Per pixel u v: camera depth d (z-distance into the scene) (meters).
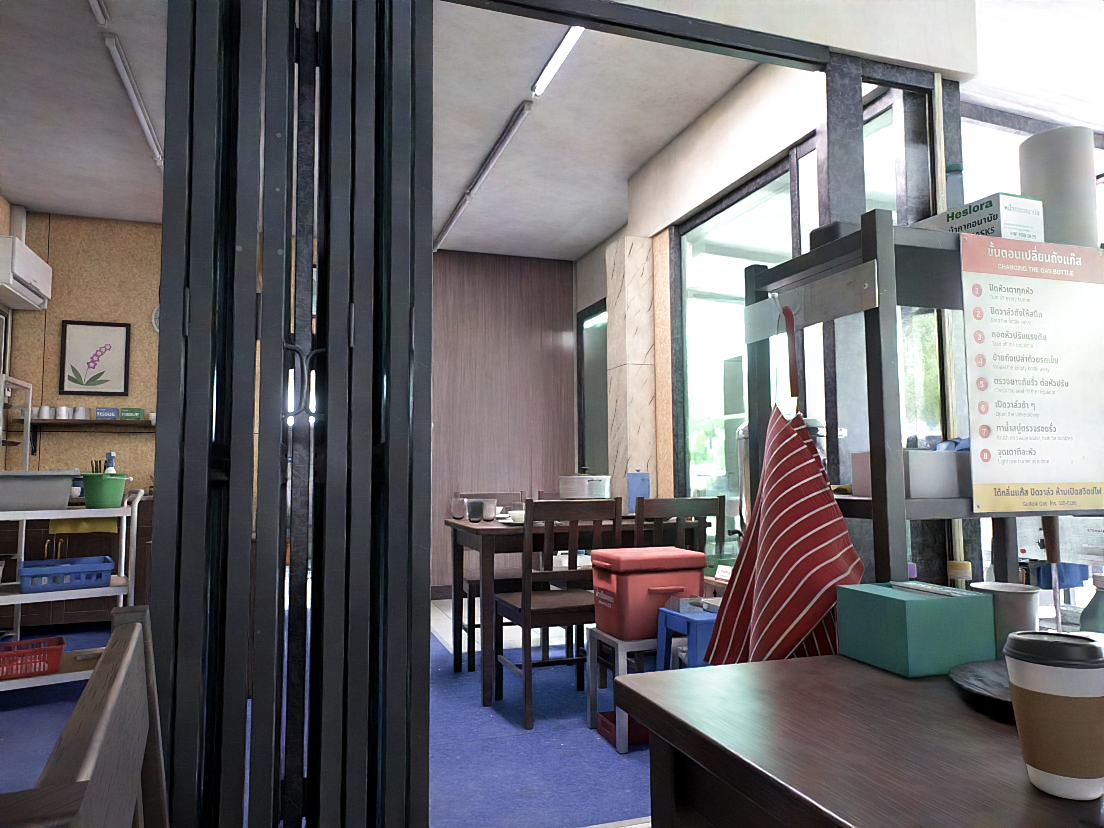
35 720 3.141
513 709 3.205
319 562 1.828
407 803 1.569
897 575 1.080
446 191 4.970
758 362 1.396
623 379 4.427
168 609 1.391
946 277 1.323
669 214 4.254
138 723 0.488
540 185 4.877
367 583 1.545
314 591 1.824
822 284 1.219
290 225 1.871
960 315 2.657
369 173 1.610
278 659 1.787
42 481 3.409
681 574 2.827
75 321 5.342
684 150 4.107
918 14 2.626
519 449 6.324
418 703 1.559
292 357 1.899
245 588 1.435
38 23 3.129
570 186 4.898
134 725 0.462
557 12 2.221
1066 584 3.373
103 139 4.192
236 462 1.446
